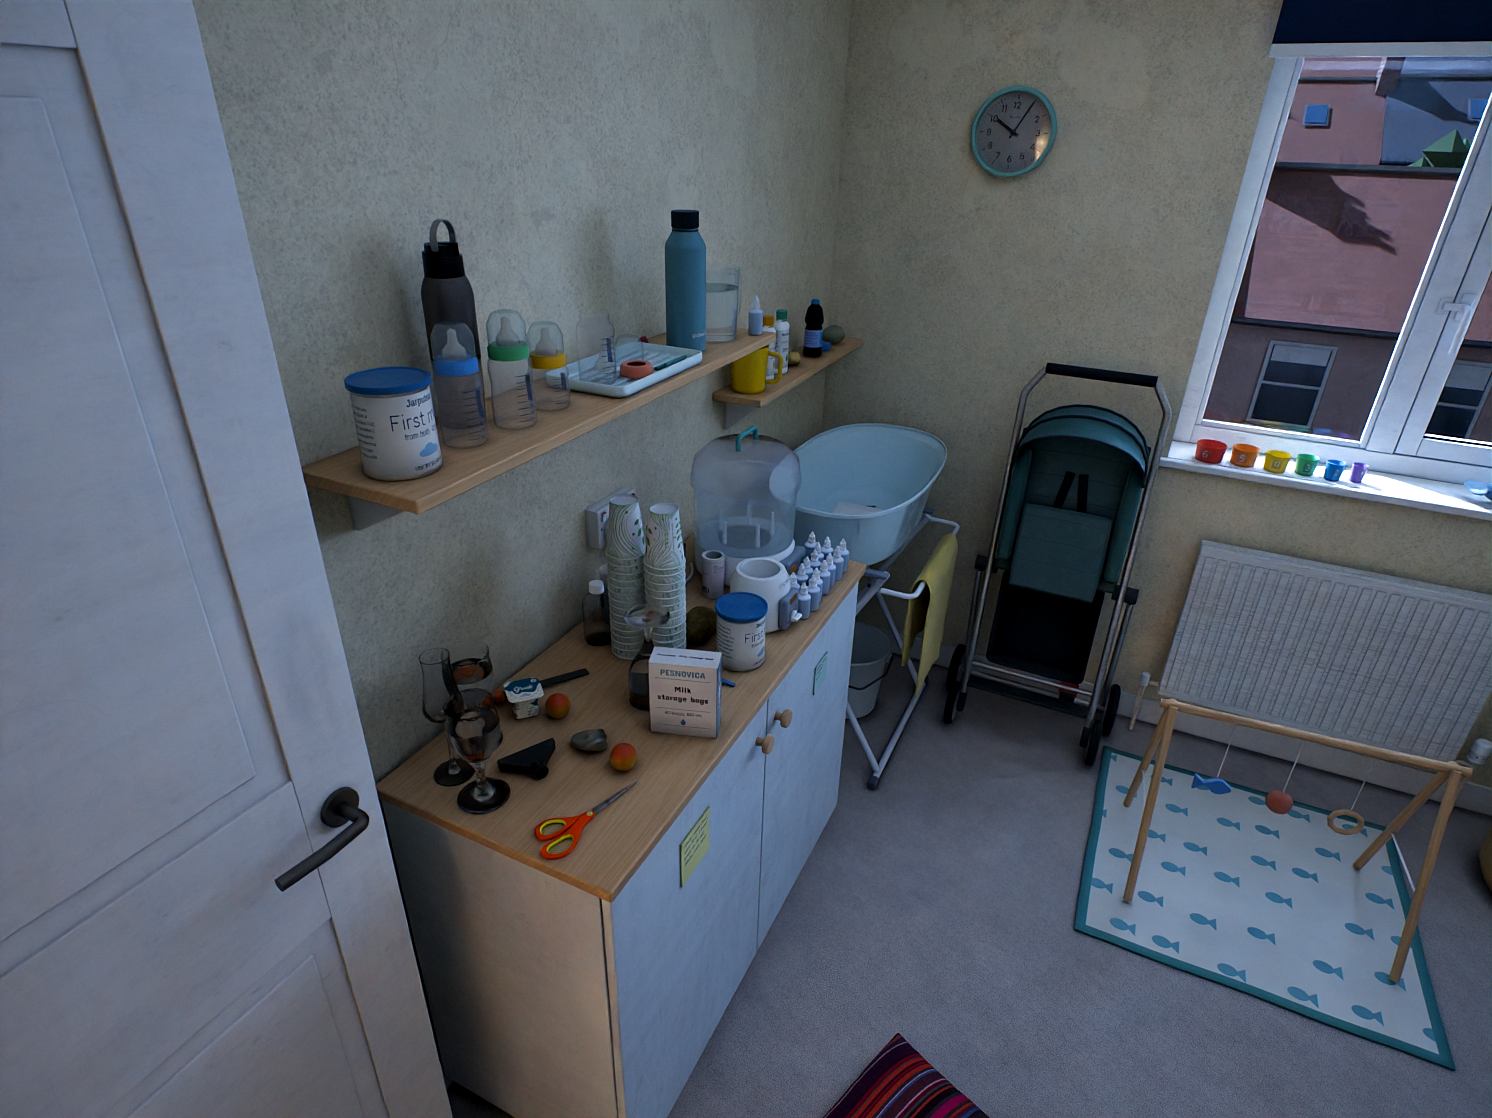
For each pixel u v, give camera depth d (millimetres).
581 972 1319
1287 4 1984
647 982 1404
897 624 3215
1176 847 2401
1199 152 2214
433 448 1112
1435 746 2464
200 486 844
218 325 818
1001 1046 1876
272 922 1045
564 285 1547
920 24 2376
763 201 2205
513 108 1337
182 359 796
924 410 2826
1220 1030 1921
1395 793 2629
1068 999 1981
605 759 1422
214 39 919
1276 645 2546
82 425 736
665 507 1552
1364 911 2217
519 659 1676
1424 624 2352
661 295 1855
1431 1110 1773
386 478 1090
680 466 2111
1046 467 2560
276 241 1032
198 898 945
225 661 912
